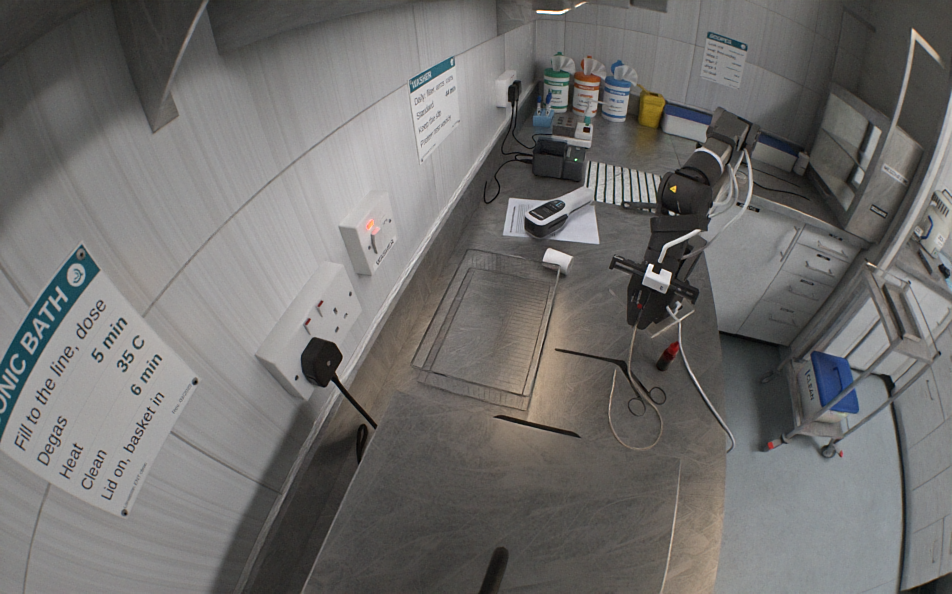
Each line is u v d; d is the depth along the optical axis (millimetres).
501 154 1092
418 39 478
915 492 598
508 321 683
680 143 1239
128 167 159
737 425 1324
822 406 958
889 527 648
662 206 476
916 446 735
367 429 565
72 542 103
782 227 1047
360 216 438
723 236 1204
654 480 252
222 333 284
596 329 670
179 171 204
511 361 638
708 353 610
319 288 387
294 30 259
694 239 565
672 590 350
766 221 1068
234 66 216
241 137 254
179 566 216
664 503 237
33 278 100
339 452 505
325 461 469
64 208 116
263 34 179
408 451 288
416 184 614
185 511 238
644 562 208
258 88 251
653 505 238
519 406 580
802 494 1017
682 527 413
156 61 122
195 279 245
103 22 87
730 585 862
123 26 100
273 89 268
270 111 275
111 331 168
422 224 679
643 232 856
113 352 171
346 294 429
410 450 288
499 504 254
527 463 275
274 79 264
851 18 517
